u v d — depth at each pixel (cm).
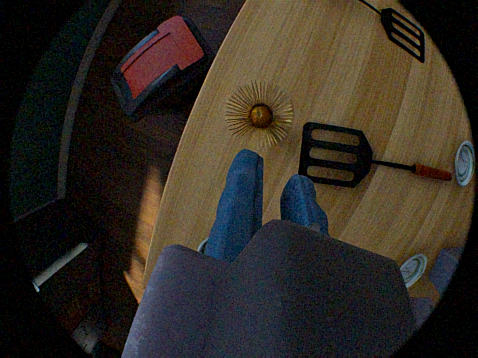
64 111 111.1
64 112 111.6
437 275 27.4
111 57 111.2
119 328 190.4
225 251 5.7
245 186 8.6
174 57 61.4
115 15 102.2
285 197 12.2
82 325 117.4
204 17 99.9
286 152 29.6
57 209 126.8
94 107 121.3
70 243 109.4
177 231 34.9
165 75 62.5
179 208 33.7
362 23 22.8
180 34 58.9
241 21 25.6
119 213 138.1
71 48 85.8
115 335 201.9
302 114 28.1
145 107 72.3
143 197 131.7
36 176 100.7
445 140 24.8
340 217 30.9
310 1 23.2
